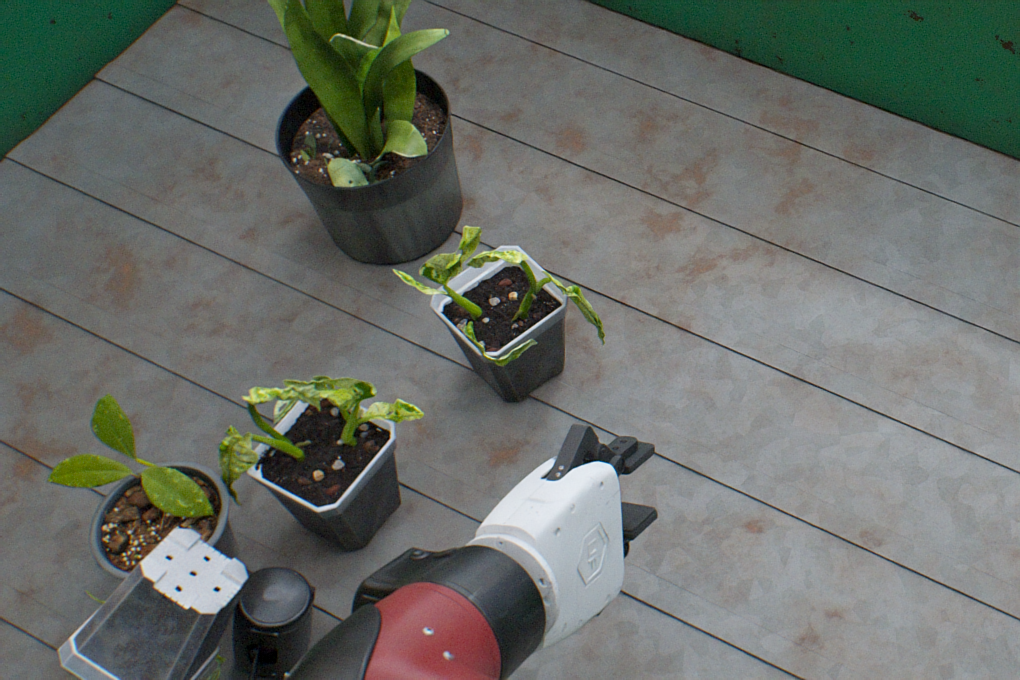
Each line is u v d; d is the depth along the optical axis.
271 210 1.593
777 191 1.600
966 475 1.402
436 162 1.482
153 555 1.192
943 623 1.318
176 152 1.641
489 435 1.432
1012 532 1.368
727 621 1.318
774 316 1.508
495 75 1.702
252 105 1.680
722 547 1.362
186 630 1.177
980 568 1.348
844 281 1.532
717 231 1.570
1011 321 1.497
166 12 1.763
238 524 1.381
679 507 1.386
